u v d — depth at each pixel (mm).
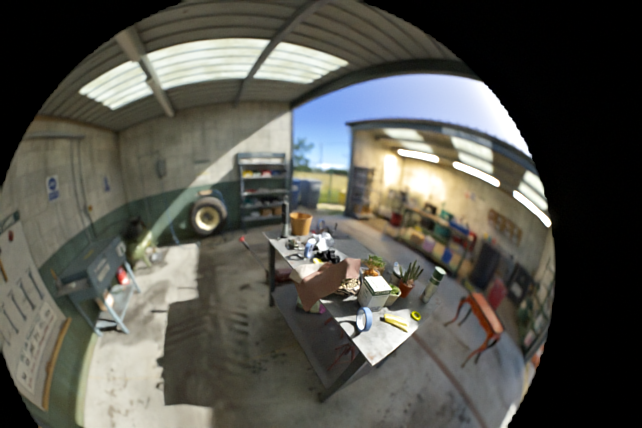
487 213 1948
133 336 1349
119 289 1686
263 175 3043
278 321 1660
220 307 1808
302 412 919
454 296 1743
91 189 1270
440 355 1055
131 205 2537
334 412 890
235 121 2445
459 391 625
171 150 2333
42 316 415
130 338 1319
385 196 5074
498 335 500
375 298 609
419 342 1263
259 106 2380
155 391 938
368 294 632
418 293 738
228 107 2219
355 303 713
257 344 1434
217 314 1721
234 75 1211
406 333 541
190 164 2643
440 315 1498
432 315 1528
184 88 1239
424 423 571
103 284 1099
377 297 607
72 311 879
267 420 874
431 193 3866
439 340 1207
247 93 1891
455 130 998
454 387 694
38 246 439
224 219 3092
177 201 2933
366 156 3955
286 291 1722
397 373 1054
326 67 1001
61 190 670
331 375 976
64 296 794
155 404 842
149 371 1077
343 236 1362
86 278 877
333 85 1380
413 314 609
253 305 1845
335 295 763
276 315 1726
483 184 1757
